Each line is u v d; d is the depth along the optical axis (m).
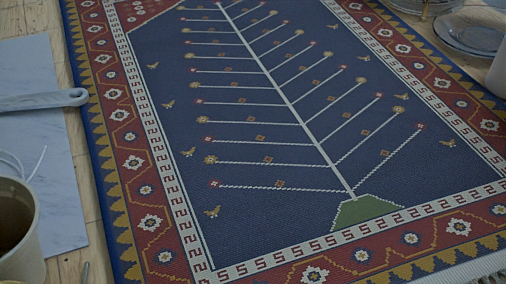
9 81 0.676
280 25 0.748
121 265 0.451
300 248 0.457
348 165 0.532
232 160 0.543
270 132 0.574
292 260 0.448
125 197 0.509
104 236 0.486
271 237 0.467
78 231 0.488
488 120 0.578
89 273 0.457
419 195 0.499
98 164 0.546
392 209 0.487
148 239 0.470
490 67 0.635
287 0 0.805
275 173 0.527
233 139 0.568
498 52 0.613
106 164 0.545
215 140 0.567
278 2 0.801
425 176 0.517
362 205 0.492
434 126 0.573
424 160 0.534
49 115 0.620
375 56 0.681
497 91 0.621
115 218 0.490
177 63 0.683
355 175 0.521
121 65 0.684
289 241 0.463
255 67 0.670
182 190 0.513
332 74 0.653
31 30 0.780
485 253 0.449
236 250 0.458
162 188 0.516
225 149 0.556
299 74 0.655
